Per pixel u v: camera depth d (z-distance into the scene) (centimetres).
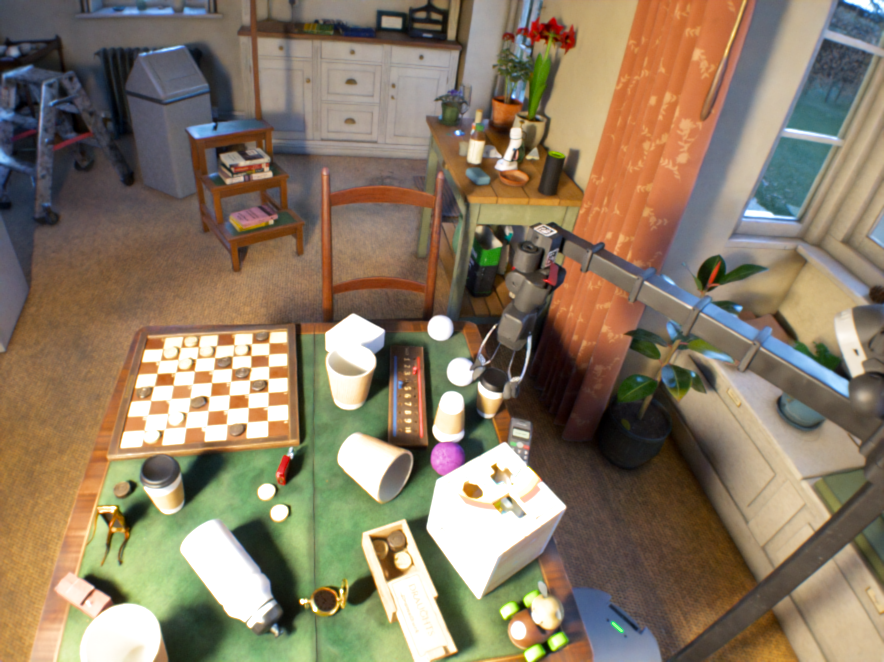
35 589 136.3
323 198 154.5
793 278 201.4
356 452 94.0
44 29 339.7
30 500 157.2
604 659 128.5
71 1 332.8
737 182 167.3
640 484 193.5
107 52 349.0
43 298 233.9
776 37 136.9
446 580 85.4
